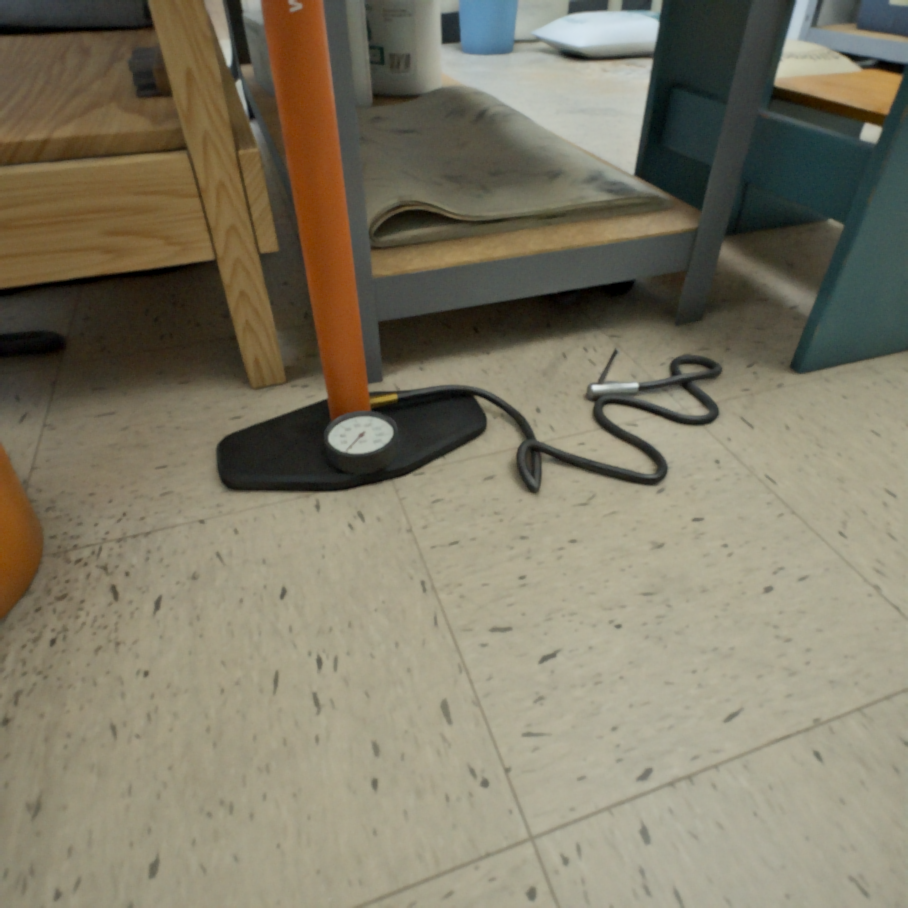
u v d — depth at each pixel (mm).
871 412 625
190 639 430
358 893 316
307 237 468
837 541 494
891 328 679
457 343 734
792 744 372
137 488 547
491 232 674
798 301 810
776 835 335
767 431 602
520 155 811
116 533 506
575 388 661
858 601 450
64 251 525
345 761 366
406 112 1037
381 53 1179
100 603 454
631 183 741
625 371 685
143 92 600
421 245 652
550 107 1691
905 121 519
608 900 313
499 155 826
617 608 447
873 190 554
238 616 444
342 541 498
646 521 512
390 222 674
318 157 431
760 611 444
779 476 553
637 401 628
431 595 457
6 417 628
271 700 396
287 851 331
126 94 616
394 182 664
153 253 549
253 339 627
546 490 541
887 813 343
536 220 684
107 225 524
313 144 425
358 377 552
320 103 413
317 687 402
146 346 734
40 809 347
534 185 736
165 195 525
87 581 469
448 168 795
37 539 482
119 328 767
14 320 785
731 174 657
